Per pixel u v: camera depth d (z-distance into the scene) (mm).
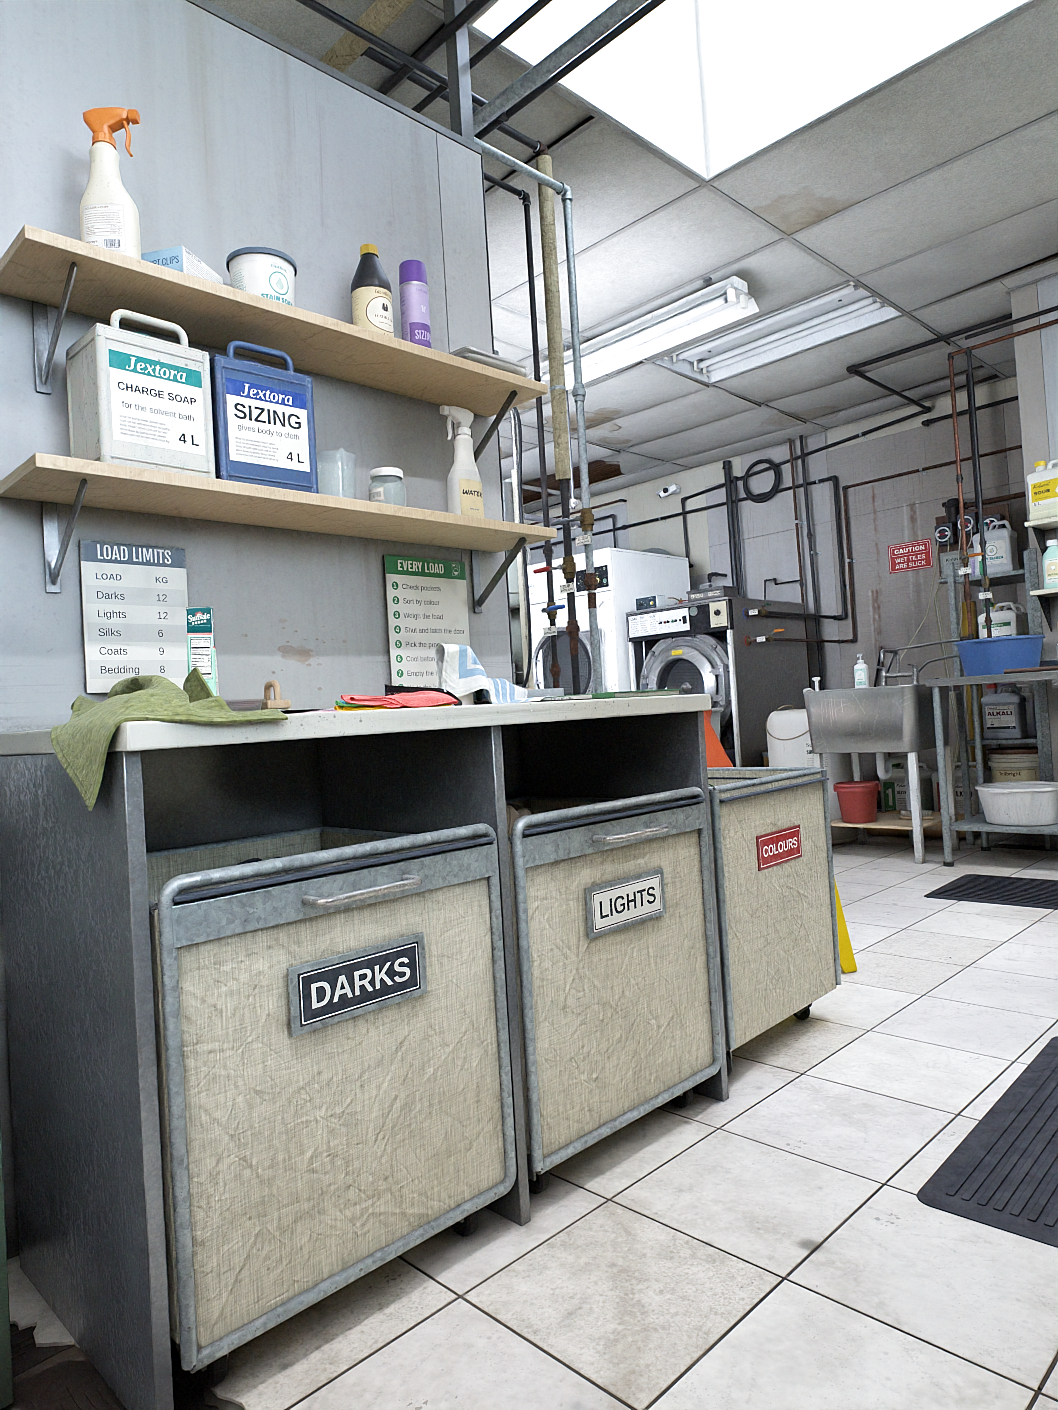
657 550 7333
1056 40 2759
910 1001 2408
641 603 6235
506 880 1481
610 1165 1639
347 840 1749
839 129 3121
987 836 4548
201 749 1689
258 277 1711
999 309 4716
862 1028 2236
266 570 1849
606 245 3818
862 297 4737
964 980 2554
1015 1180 1491
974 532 5518
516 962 1500
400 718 1326
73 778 1129
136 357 1507
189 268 1606
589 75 2927
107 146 1522
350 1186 1240
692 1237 1405
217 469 1620
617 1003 1648
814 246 3941
